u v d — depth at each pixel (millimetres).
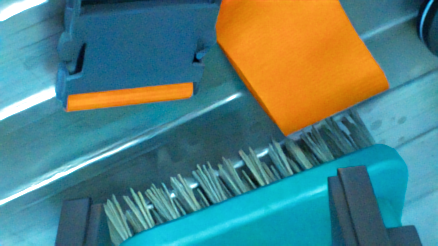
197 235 432
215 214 439
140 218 448
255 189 449
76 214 184
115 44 371
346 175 185
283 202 444
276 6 407
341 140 475
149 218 448
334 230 187
